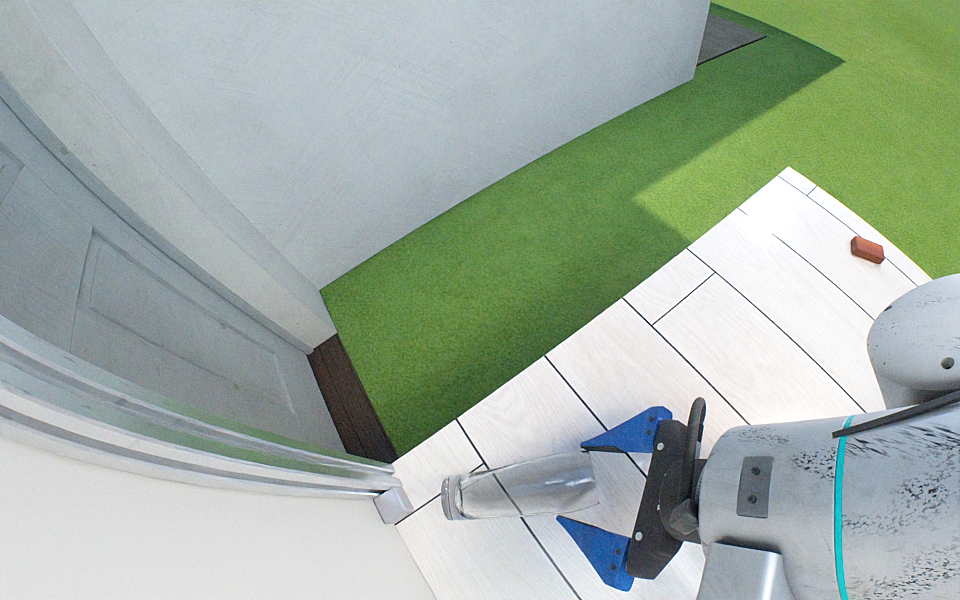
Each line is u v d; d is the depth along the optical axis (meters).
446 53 1.068
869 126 1.624
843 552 0.104
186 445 0.136
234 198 0.973
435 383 1.183
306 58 0.839
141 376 0.471
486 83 1.235
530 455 0.377
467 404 1.136
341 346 1.290
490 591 0.313
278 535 0.191
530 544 0.332
